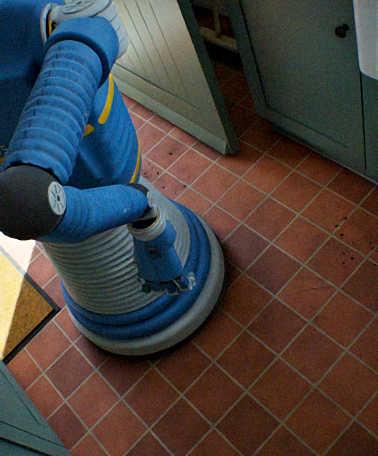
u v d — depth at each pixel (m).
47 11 0.991
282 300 1.794
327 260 1.822
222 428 1.625
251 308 1.813
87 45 0.909
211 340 1.794
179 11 1.620
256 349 1.730
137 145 1.393
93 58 0.901
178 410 1.698
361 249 1.805
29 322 2.045
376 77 1.344
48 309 2.051
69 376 1.881
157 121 2.447
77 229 0.828
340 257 1.813
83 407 1.800
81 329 1.829
